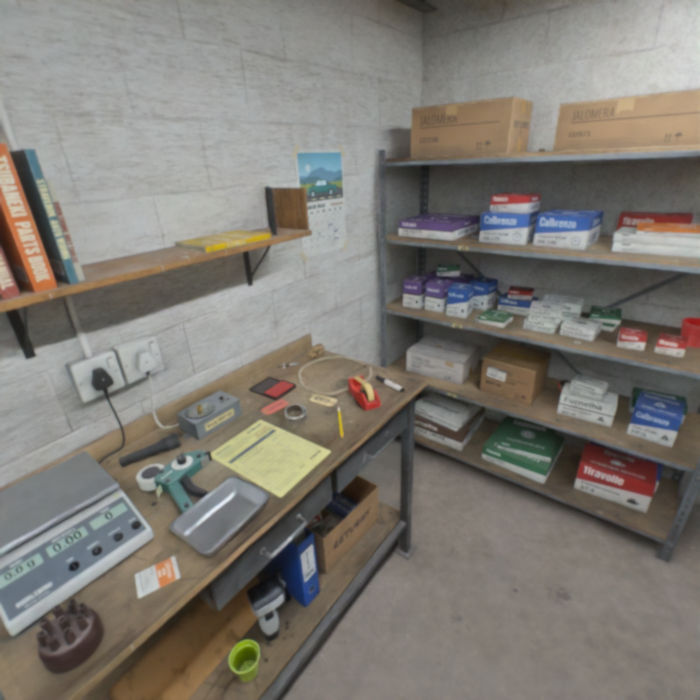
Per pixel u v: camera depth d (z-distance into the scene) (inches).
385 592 67.71
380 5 69.14
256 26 51.94
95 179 41.76
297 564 54.61
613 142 56.95
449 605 65.30
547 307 72.25
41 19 35.69
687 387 74.86
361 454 52.20
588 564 70.59
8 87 35.02
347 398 56.85
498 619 63.01
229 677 50.72
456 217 80.67
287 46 56.34
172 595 31.98
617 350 64.60
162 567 33.97
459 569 70.83
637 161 67.64
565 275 80.59
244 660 51.98
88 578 32.45
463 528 78.48
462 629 61.93
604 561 70.96
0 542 32.14
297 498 40.82
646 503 73.32
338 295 78.33
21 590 30.47
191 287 53.18
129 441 49.60
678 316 71.79
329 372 63.96
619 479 74.48
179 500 39.20
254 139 55.54
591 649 58.69
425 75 83.02
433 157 69.86
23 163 31.91
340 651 59.94
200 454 44.77
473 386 86.62
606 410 71.45
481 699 53.94
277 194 57.25
